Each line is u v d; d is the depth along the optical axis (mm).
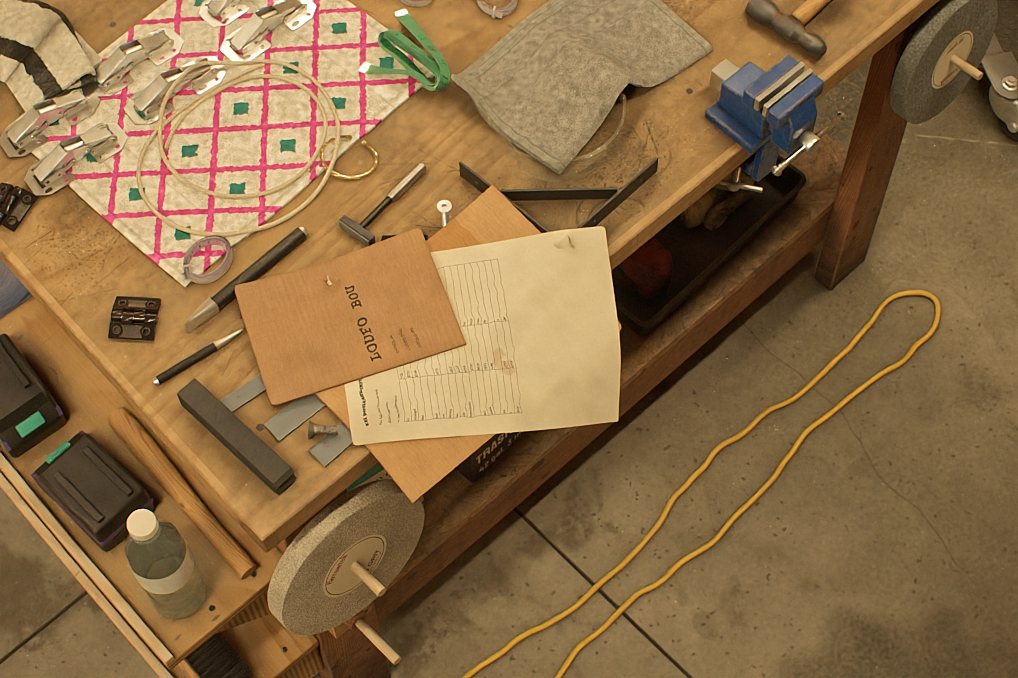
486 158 1869
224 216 1831
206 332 1763
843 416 2596
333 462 1687
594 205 1836
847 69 1949
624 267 2432
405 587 2296
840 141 2857
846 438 2577
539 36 1935
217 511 1878
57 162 1843
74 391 1956
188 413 1716
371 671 2310
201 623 1812
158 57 1943
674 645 2416
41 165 1850
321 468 1684
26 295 2020
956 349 2652
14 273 1836
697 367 2642
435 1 1985
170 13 1978
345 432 1700
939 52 2117
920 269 2727
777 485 2540
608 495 2536
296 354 1735
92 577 1827
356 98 1908
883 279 2719
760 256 2484
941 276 2720
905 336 2665
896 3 1978
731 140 1878
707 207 2504
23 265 1808
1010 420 2588
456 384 1726
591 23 1953
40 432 1903
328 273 1783
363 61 1935
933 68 2135
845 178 2463
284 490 1672
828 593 2451
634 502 2529
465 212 1806
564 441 2366
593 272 1789
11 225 1827
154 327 1757
